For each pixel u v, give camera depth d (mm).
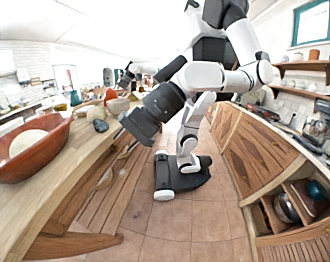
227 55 301
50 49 1098
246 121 844
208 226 516
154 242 418
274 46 523
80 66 2510
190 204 718
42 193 76
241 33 132
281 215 217
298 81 361
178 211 660
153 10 1080
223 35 223
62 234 86
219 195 776
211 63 140
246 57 170
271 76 141
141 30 1936
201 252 334
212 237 426
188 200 755
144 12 1130
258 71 149
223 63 320
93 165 274
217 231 463
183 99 195
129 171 818
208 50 282
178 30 1906
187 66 141
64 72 2861
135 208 655
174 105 180
